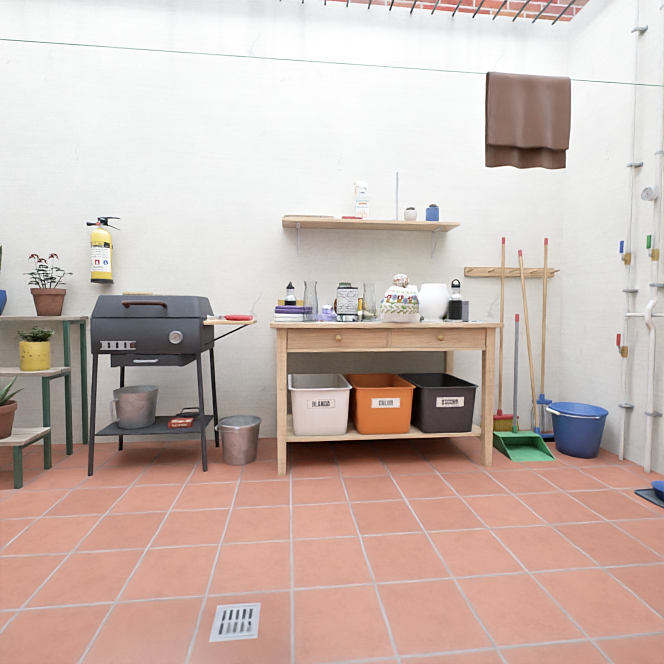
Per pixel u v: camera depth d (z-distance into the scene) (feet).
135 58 7.666
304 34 7.990
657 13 6.521
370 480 6.186
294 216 7.558
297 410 6.542
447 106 8.367
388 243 8.352
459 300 6.524
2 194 7.511
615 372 7.361
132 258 7.811
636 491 5.797
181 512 5.191
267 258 8.094
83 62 7.569
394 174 8.305
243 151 7.956
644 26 6.759
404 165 8.320
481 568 4.087
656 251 6.353
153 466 6.705
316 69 8.044
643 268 6.779
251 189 8.003
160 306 6.371
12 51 7.429
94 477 6.258
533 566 4.122
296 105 8.031
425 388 6.645
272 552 4.343
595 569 4.077
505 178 8.570
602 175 7.663
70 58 7.541
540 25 8.513
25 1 7.418
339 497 5.622
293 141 8.054
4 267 7.567
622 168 7.205
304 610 3.507
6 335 7.620
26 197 7.558
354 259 8.288
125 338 6.294
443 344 6.562
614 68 7.381
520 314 8.736
